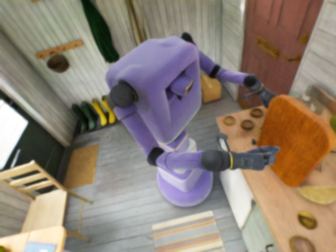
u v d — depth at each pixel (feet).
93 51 7.374
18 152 6.048
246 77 3.063
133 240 5.322
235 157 1.847
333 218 2.252
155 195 6.076
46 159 7.382
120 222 5.756
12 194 5.286
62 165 8.000
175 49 2.734
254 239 3.450
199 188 5.286
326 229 2.198
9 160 5.784
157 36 7.286
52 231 3.541
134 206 5.995
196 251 4.777
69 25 6.583
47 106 7.782
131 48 7.495
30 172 6.471
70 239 5.771
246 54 6.111
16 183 4.747
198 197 5.287
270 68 4.985
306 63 3.602
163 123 2.848
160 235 5.227
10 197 5.206
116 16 6.579
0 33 6.339
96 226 5.851
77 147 8.545
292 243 2.143
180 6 6.623
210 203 5.501
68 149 8.600
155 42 3.058
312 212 2.342
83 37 6.940
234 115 3.729
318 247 2.109
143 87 2.387
